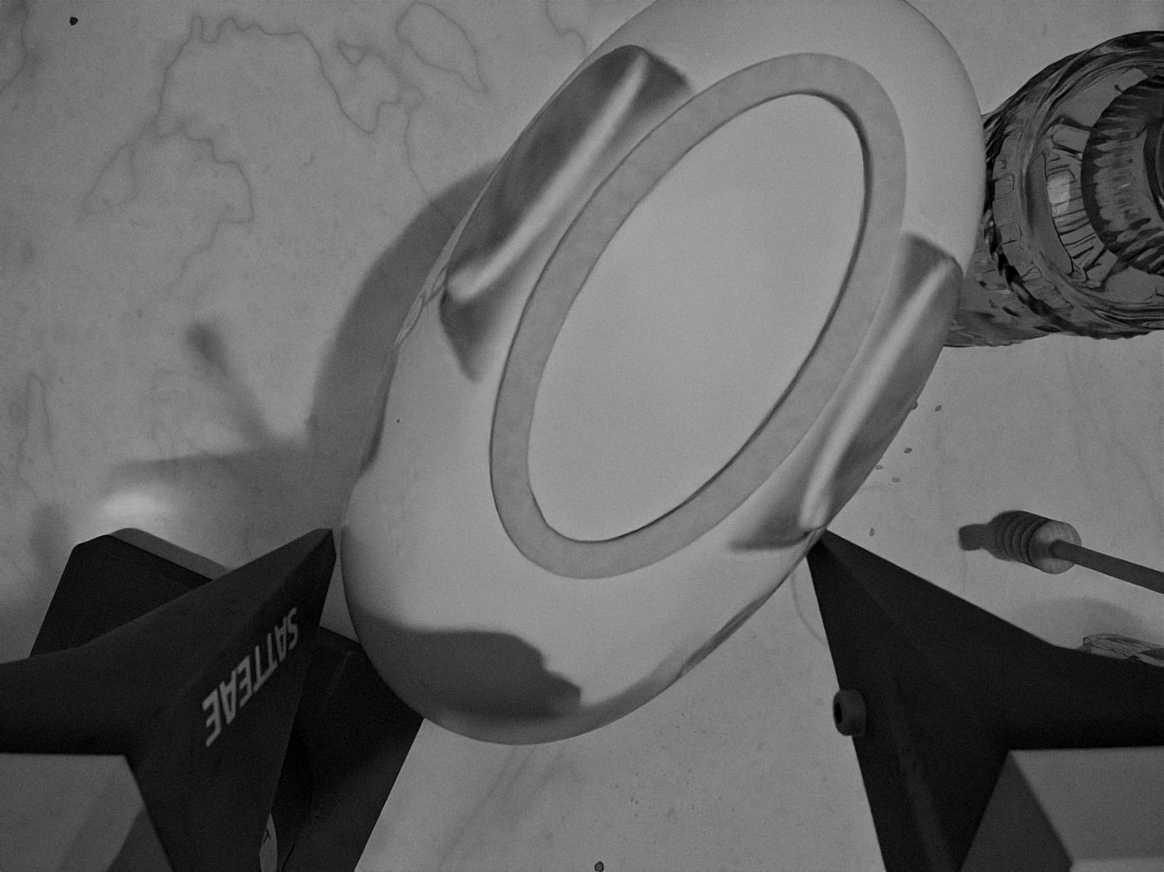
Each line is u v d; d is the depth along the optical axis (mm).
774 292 102
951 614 100
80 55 284
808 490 107
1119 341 316
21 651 301
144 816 73
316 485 302
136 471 298
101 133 287
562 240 102
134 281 292
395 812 315
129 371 294
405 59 291
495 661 106
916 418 314
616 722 317
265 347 297
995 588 322
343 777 296
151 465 298
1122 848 63
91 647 89
